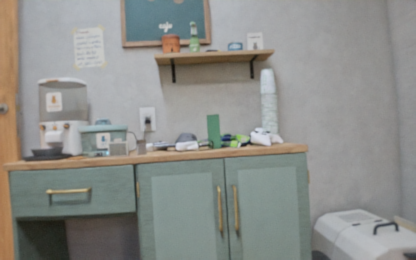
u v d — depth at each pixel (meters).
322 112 1.479
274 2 1.472
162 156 0.977
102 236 1.368
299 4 1.482
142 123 1.403
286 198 1.002
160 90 1.421
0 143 1.206
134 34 1.404
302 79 1.475
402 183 1.498
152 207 0.968
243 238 0.988
